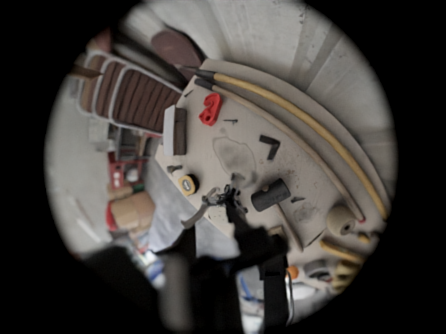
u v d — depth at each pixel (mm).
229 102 275
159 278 545
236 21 104
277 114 224
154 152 1721
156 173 1753
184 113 328
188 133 348
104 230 1637
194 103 327
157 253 74
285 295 62
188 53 295
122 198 1580
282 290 74
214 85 264
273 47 143
